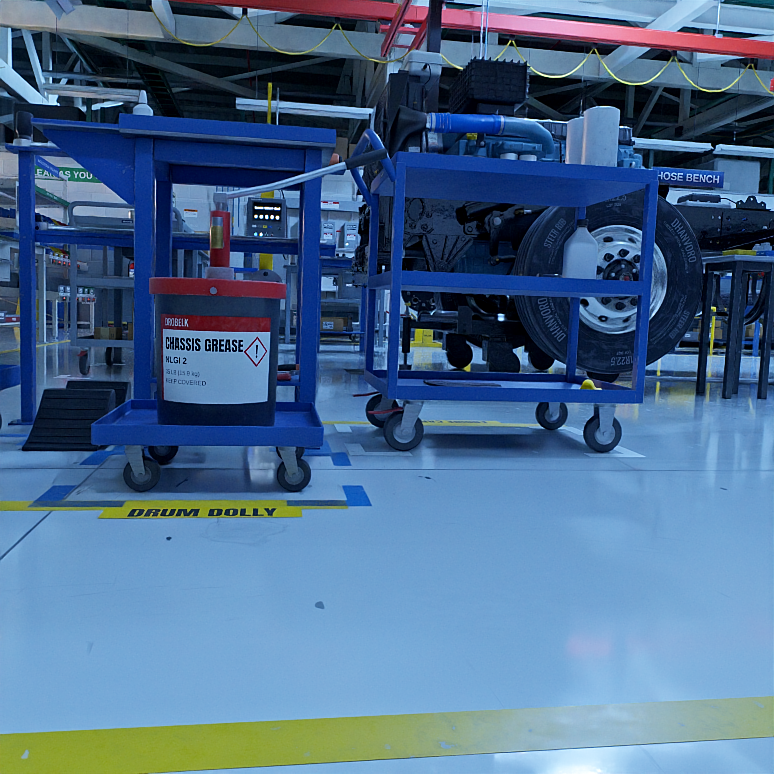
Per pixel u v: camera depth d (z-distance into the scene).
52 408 2.161
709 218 4.818
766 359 4.128
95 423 1.584
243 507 1.537
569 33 8.673
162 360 1.698
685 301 4.058
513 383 2.668
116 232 2.506
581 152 2.355
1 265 5.753
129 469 1.623
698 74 11.414
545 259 3.914
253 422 1.718
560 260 3.932
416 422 2.213
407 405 2.197
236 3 8.097
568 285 2.198
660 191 4.660
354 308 11.445
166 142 2.075
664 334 4.057
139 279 2.091
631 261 3.957
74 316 4.021
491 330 4.478
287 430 1.620
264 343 1.718
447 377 2.730
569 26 8.665
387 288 2.510
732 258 3.998
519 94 4.724
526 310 4.009
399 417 2.203
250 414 1.709
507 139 4.798
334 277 10.245
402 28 8.391
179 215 3.985
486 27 8.408
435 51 6.834
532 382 2.736
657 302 4.068
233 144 2.104
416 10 8.380
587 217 3.927
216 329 1.646
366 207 5.305
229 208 11.110
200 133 2.044
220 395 1.666
